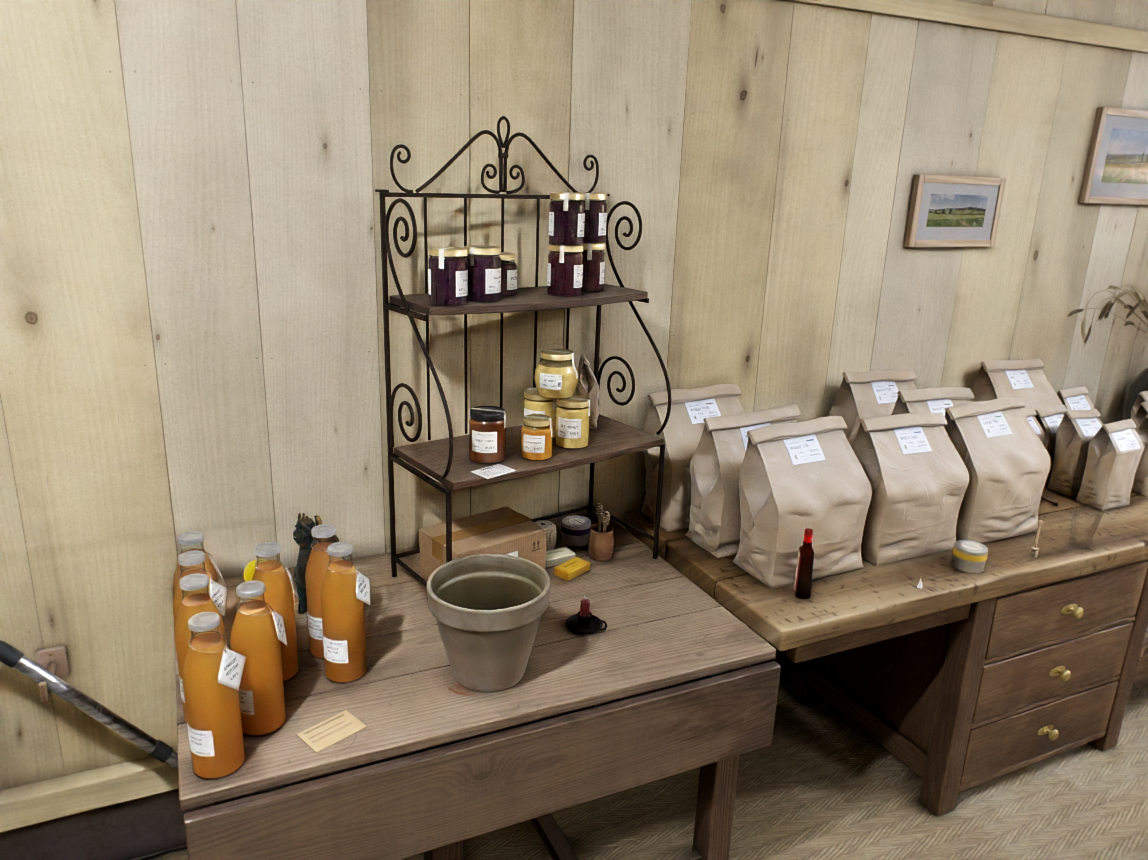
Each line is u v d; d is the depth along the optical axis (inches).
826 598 82.62
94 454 75.94
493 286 74.12
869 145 103.16
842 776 102.78
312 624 69.31
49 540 76.34
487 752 62.42
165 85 70.44
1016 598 91.49
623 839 91.83
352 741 60.24
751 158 96.54
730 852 90.56
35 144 67.78
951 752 94.08
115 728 77.20
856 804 98.21
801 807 97.44
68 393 73.71
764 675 72.83
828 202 102.92
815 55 96.34
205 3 70.04
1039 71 111.60
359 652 66.85
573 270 79.01
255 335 79.00
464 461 77.52
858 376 108.39
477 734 62.84
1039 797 100.36
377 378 85.10
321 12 73.84
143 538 79.76
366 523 88.95
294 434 83.10
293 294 79.40
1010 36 107.83
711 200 95.85
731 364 103.49
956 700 92.44
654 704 68.26
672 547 92.99
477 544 80.44
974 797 99.99
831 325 108.59
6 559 75.30
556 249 78.51
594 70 85.76
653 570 88.10
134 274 73.32
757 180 97.70
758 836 92.90
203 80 71.50
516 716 63.92
